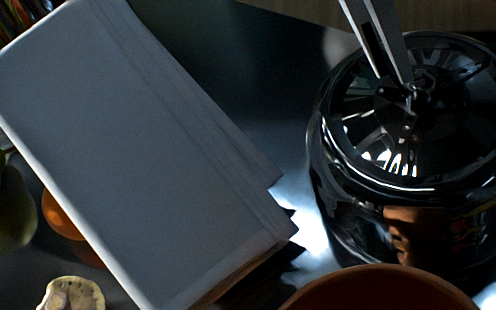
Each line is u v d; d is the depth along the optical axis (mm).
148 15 699
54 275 550
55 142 483
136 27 517
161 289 457
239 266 462
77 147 485
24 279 555
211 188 475
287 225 503
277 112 591
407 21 698
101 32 505
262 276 509
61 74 500
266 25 652
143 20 697
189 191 476
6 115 487
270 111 593
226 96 614
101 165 483
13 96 491
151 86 508
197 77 635
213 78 630
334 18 723
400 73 367
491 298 458
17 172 622
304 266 505
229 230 469
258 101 602
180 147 482
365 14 398
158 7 703
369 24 397
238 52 641
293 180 549
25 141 482
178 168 479
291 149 566
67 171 477
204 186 476
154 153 483
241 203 477
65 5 517
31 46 505
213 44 654
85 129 490
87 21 508
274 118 588
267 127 584
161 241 469
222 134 509
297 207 535
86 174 478
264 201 504
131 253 463
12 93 492
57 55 504
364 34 397
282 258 513
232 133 521
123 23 520
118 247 464
